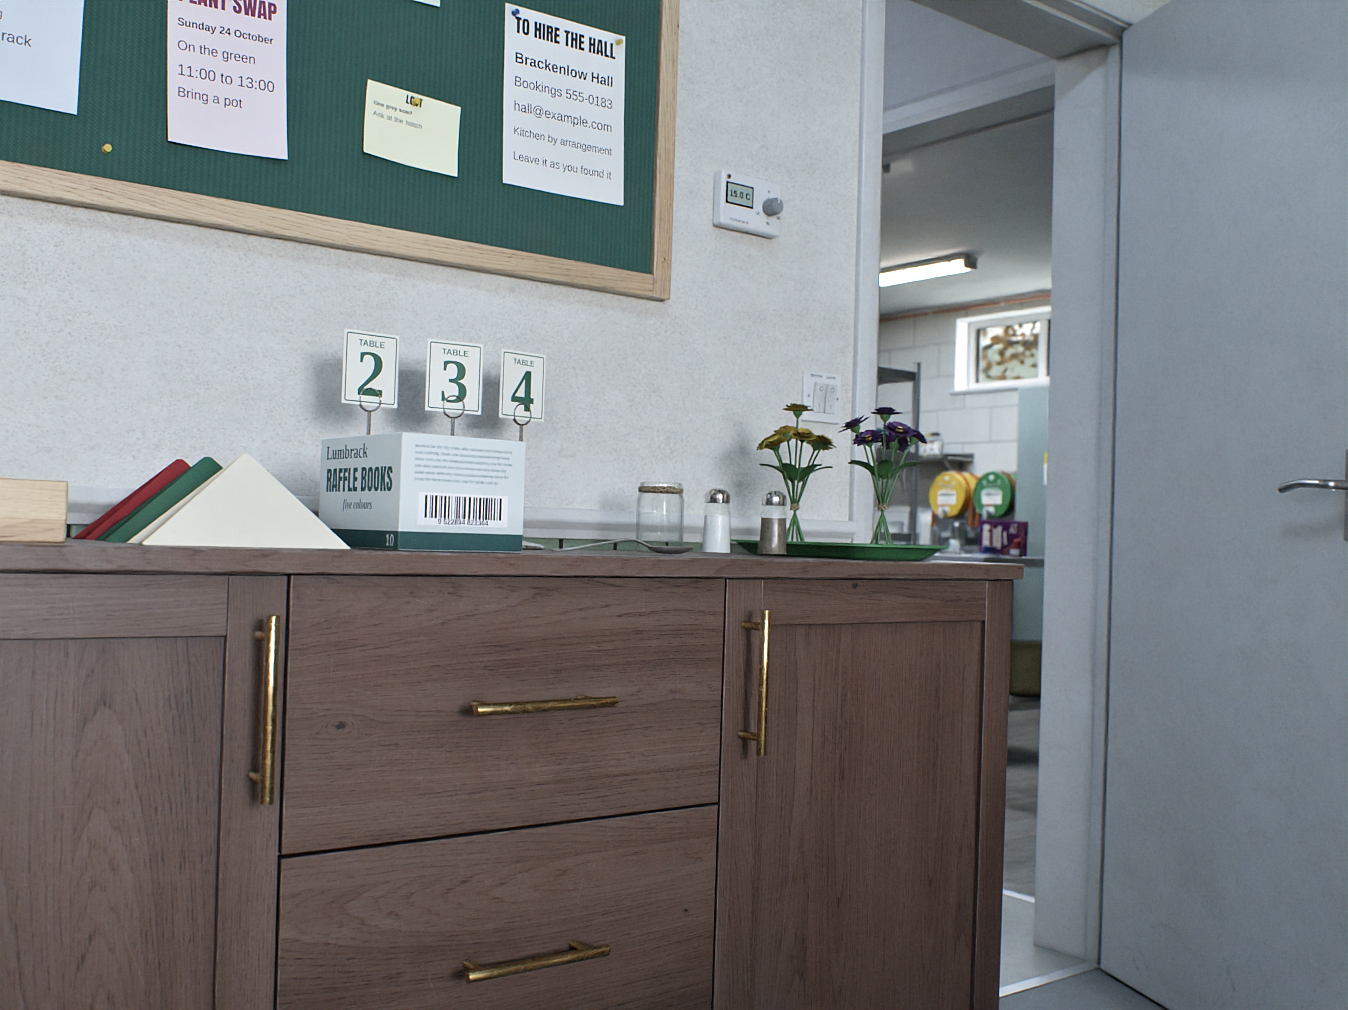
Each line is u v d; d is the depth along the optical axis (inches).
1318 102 88.54
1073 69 118.88
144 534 50.76
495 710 51.75
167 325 63.86
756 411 86.86
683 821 59.62
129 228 62.74
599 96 78.50
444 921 52.32
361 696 50.18
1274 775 90.69
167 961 46.05
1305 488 88.73
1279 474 91.39
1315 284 88.38
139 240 63.03
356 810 50.05
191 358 64.57
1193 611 100.58
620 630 57.49
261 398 66.72
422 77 71.51
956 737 71.39
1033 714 283.86
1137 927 106.16
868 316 92.41
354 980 49.99
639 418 81.09
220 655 47.22
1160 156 106.91
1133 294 110.23
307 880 48.86
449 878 52.45
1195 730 99.74
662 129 80.94
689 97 83.42
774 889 63.40
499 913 53.84
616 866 57.38
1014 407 331.49
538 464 76.71
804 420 89.12
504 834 53.98
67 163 60.50
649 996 58.48
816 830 65.08
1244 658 94.39
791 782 64.05
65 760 44.01
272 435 67.08
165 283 63.79
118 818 45.06
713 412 84.65
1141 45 110.08
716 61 84.75
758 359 86.96
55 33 60.05
